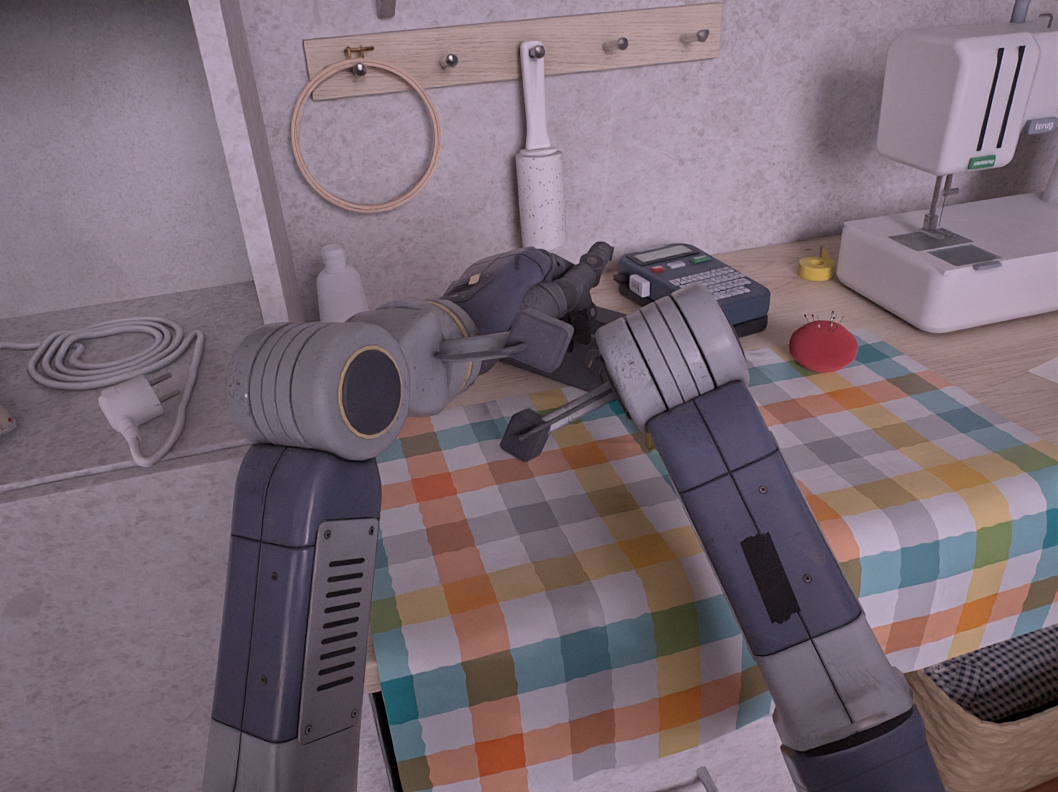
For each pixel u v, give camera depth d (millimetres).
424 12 858
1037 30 775
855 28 1003
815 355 787
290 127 876
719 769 714
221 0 501
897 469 658
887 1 997
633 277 940
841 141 1075
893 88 831
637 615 552
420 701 525
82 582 627
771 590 382
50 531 598
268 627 358
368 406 369
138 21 768
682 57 943
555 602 550
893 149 848
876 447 690
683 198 1050
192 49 792
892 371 800
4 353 788
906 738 378
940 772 1154
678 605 559
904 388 771
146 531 621
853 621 371
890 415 732
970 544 612
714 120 1010
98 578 629
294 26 830
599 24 899
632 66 933
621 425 742
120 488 597
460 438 737
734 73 987
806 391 776
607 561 580
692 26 929
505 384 821
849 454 684
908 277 859
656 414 425
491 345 394
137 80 792
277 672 353
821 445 697
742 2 948
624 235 1052
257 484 371
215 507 627
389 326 416
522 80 921
